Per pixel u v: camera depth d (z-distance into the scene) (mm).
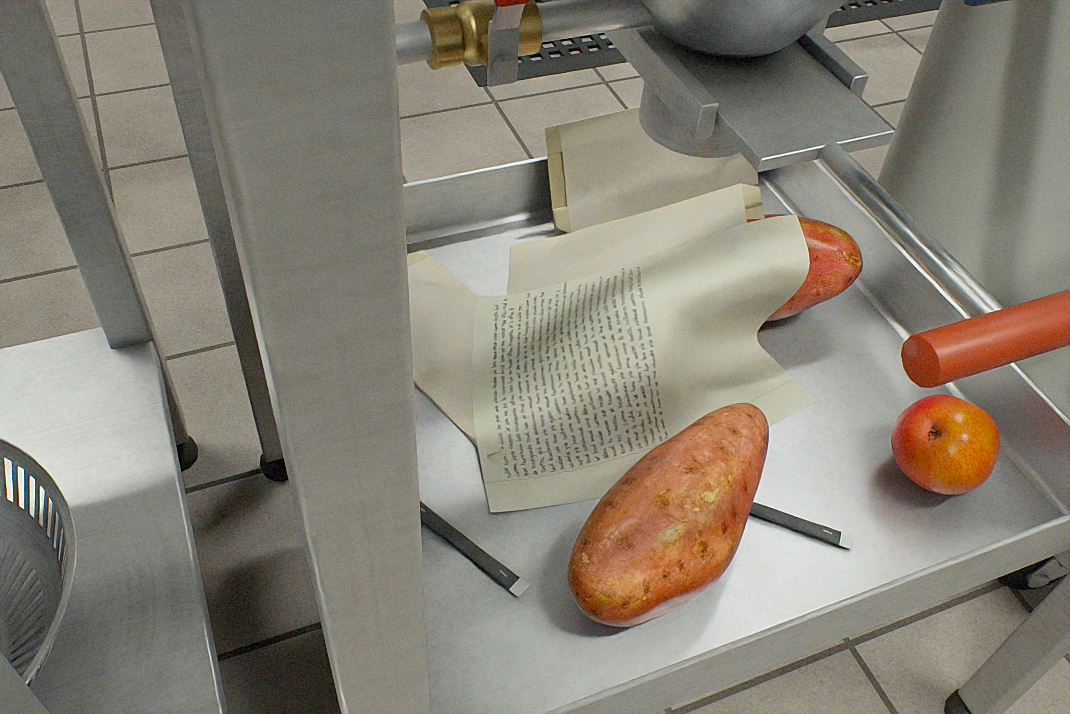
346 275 192
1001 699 827
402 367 218
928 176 942
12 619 680
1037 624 765
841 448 727
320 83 160
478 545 652
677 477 600
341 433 227
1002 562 633
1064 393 852
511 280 828
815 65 511
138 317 870
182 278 1237
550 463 698
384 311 203
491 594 628
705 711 889
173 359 1143
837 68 503
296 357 203
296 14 150
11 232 1278
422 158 1440
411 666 332
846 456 722
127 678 677
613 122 853
